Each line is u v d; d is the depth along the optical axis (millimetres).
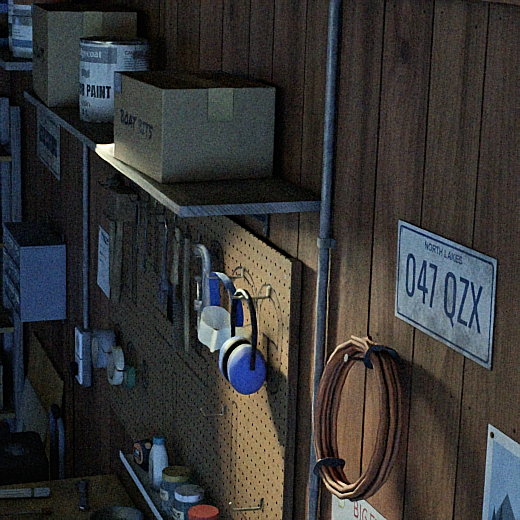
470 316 1774
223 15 2747
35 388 5152
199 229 2901
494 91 1687
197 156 2365
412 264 1938
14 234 4685
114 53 3021
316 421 2133
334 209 2219
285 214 2452
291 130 2399
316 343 2278
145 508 3637
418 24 1885
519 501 1677
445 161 1827
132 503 3763
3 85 5566
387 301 2035
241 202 2211
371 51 2043
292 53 2374
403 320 1983
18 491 3764
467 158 1766
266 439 2538
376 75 2030
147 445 3255
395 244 1997
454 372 1833
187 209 2172
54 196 4740
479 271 1744
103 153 2700
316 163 2289
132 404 3607
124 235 3596
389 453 1925
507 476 1703
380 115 2025
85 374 4237
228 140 2381
